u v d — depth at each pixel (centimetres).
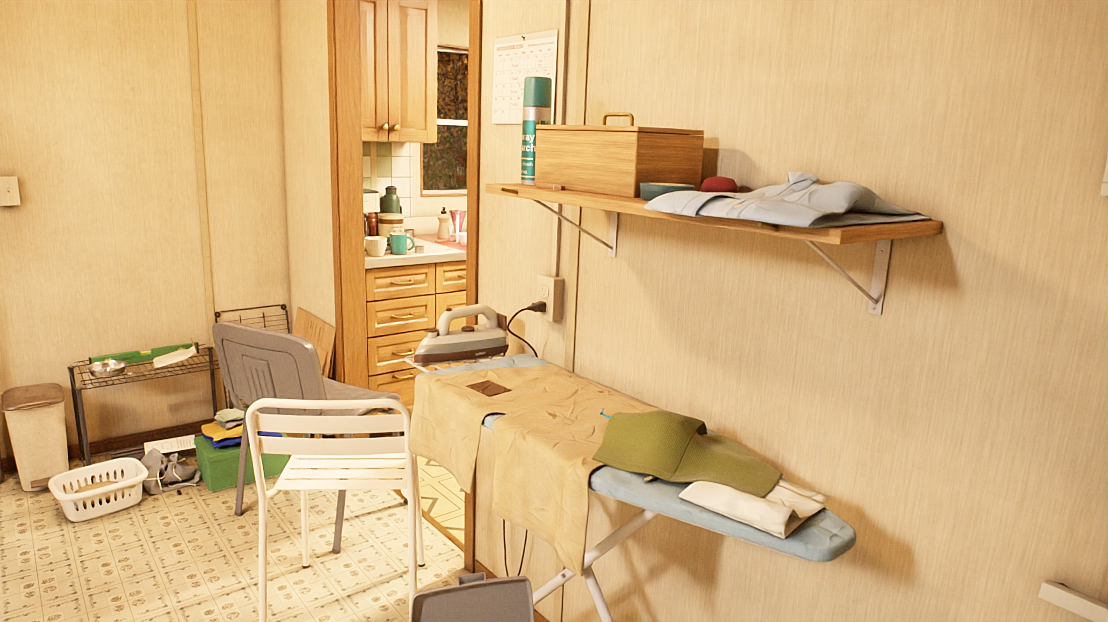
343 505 250.6
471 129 211.2
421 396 171.4
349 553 252.1
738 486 122.0
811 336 132.0
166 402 334.6
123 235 309.2
